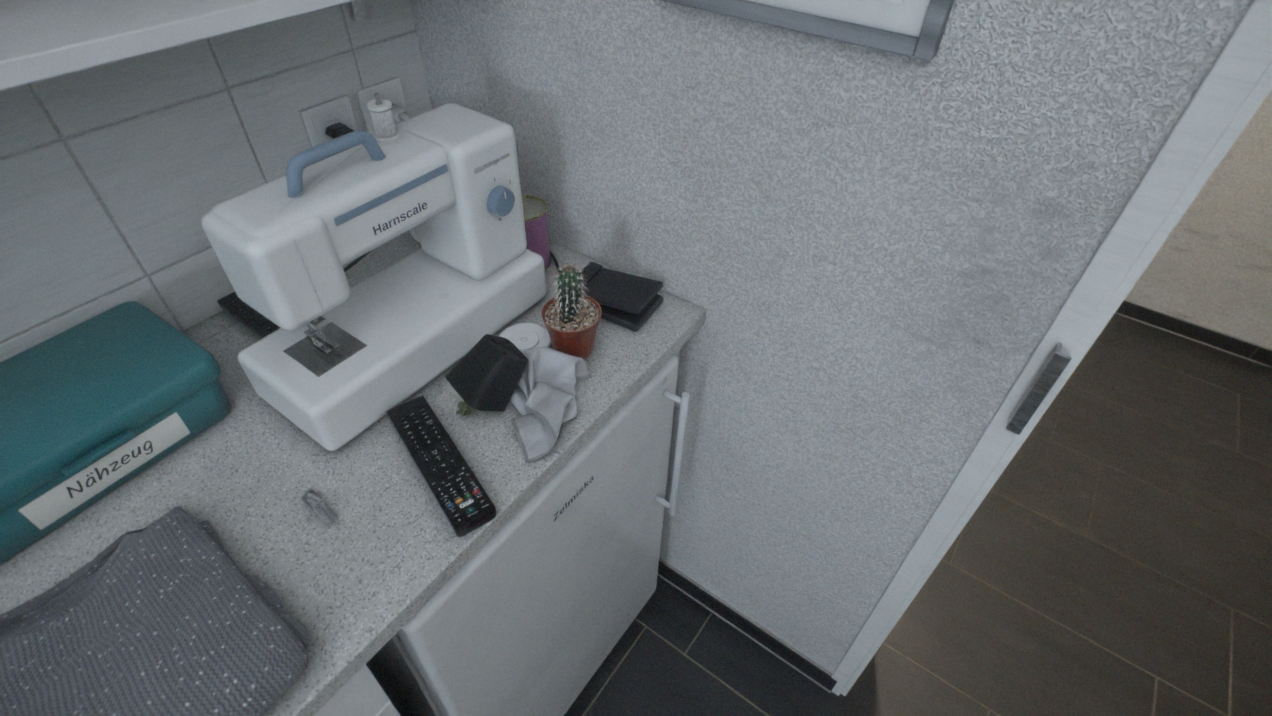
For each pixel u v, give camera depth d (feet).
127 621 1.962
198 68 2.725
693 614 5.131
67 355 2.518
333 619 2.110
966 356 2.599
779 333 3.133
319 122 3.230
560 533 3.021
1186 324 7.689
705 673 4.804
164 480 2.490
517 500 2.489
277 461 2.568
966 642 5.017
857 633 4.157
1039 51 1.905
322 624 2.097
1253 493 6.114
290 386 2.481
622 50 2.775
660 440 3.650
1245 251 6.995
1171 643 5.047
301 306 2.283
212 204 3.002
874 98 2.260
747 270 3.035
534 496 2.703
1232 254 7.078
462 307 2.859
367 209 2.354
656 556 4.677
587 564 3.516
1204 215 7.036
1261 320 7.251
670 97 2.761
